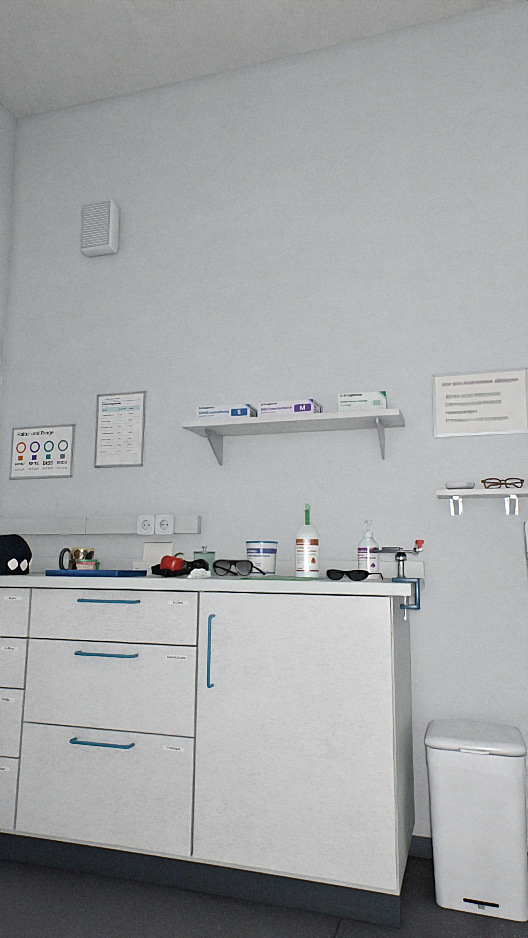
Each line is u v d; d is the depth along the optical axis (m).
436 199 2.449
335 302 2.515
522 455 2.232
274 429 2.433
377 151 2.548
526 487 2.214
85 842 1.986
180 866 1.937
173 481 2.621
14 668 2.120
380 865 1.707
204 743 1.894
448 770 1.873
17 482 2.848
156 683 1.964
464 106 2.466
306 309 2.548
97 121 2.983
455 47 2.509
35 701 2.080
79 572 2.110
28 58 2.765
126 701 1.986
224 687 1.898
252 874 1.871
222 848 1.837
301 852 1.771
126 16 2.547
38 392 2.880
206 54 2.725
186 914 1.791
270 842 1.799
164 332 2.728
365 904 1.770
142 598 2.017
